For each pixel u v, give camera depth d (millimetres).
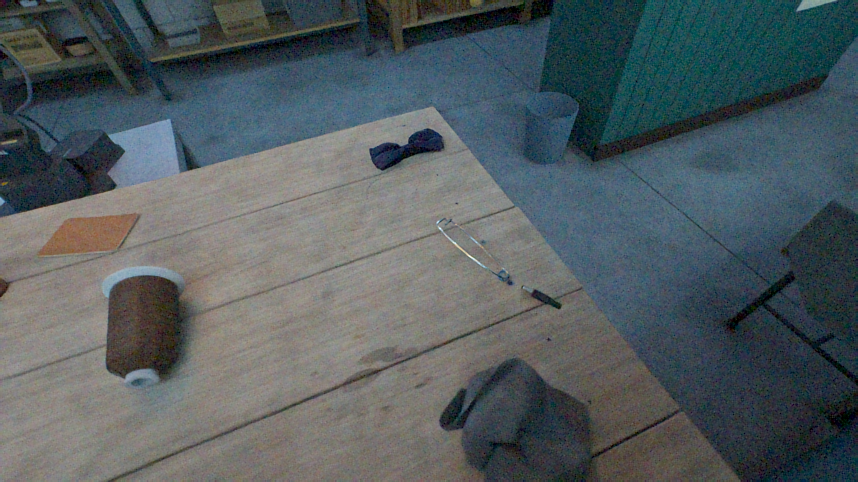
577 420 336
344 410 363
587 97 1835
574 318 415
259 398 374
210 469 336
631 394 361
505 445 302
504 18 3211
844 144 1944
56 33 2655
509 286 445
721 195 1752
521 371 322
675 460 325
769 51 1869
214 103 2503
